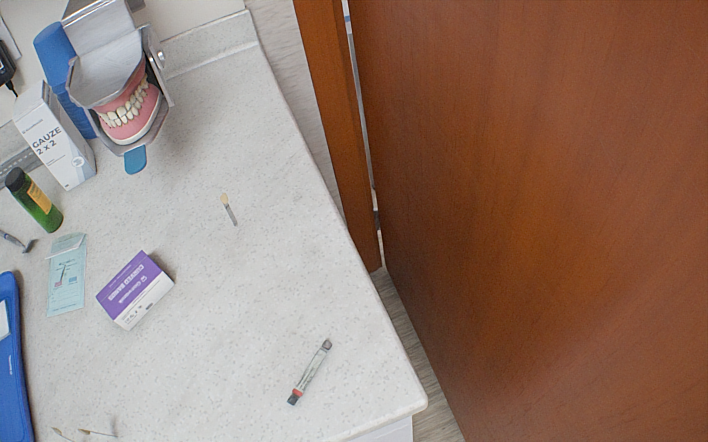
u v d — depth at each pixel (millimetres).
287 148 532
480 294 575
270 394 372
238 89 608
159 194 516
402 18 483
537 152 321
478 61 356
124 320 406
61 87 512
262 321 412
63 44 479
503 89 334
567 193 299
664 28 158
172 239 476
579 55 231
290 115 565
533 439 538
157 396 378
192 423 361
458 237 585
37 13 473
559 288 356
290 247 454
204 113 589
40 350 411
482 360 672
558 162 297
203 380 384
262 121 564
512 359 531
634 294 254
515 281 446
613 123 225
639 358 262
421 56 475
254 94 597
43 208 475
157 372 391
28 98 438
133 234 487
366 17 617
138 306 414
